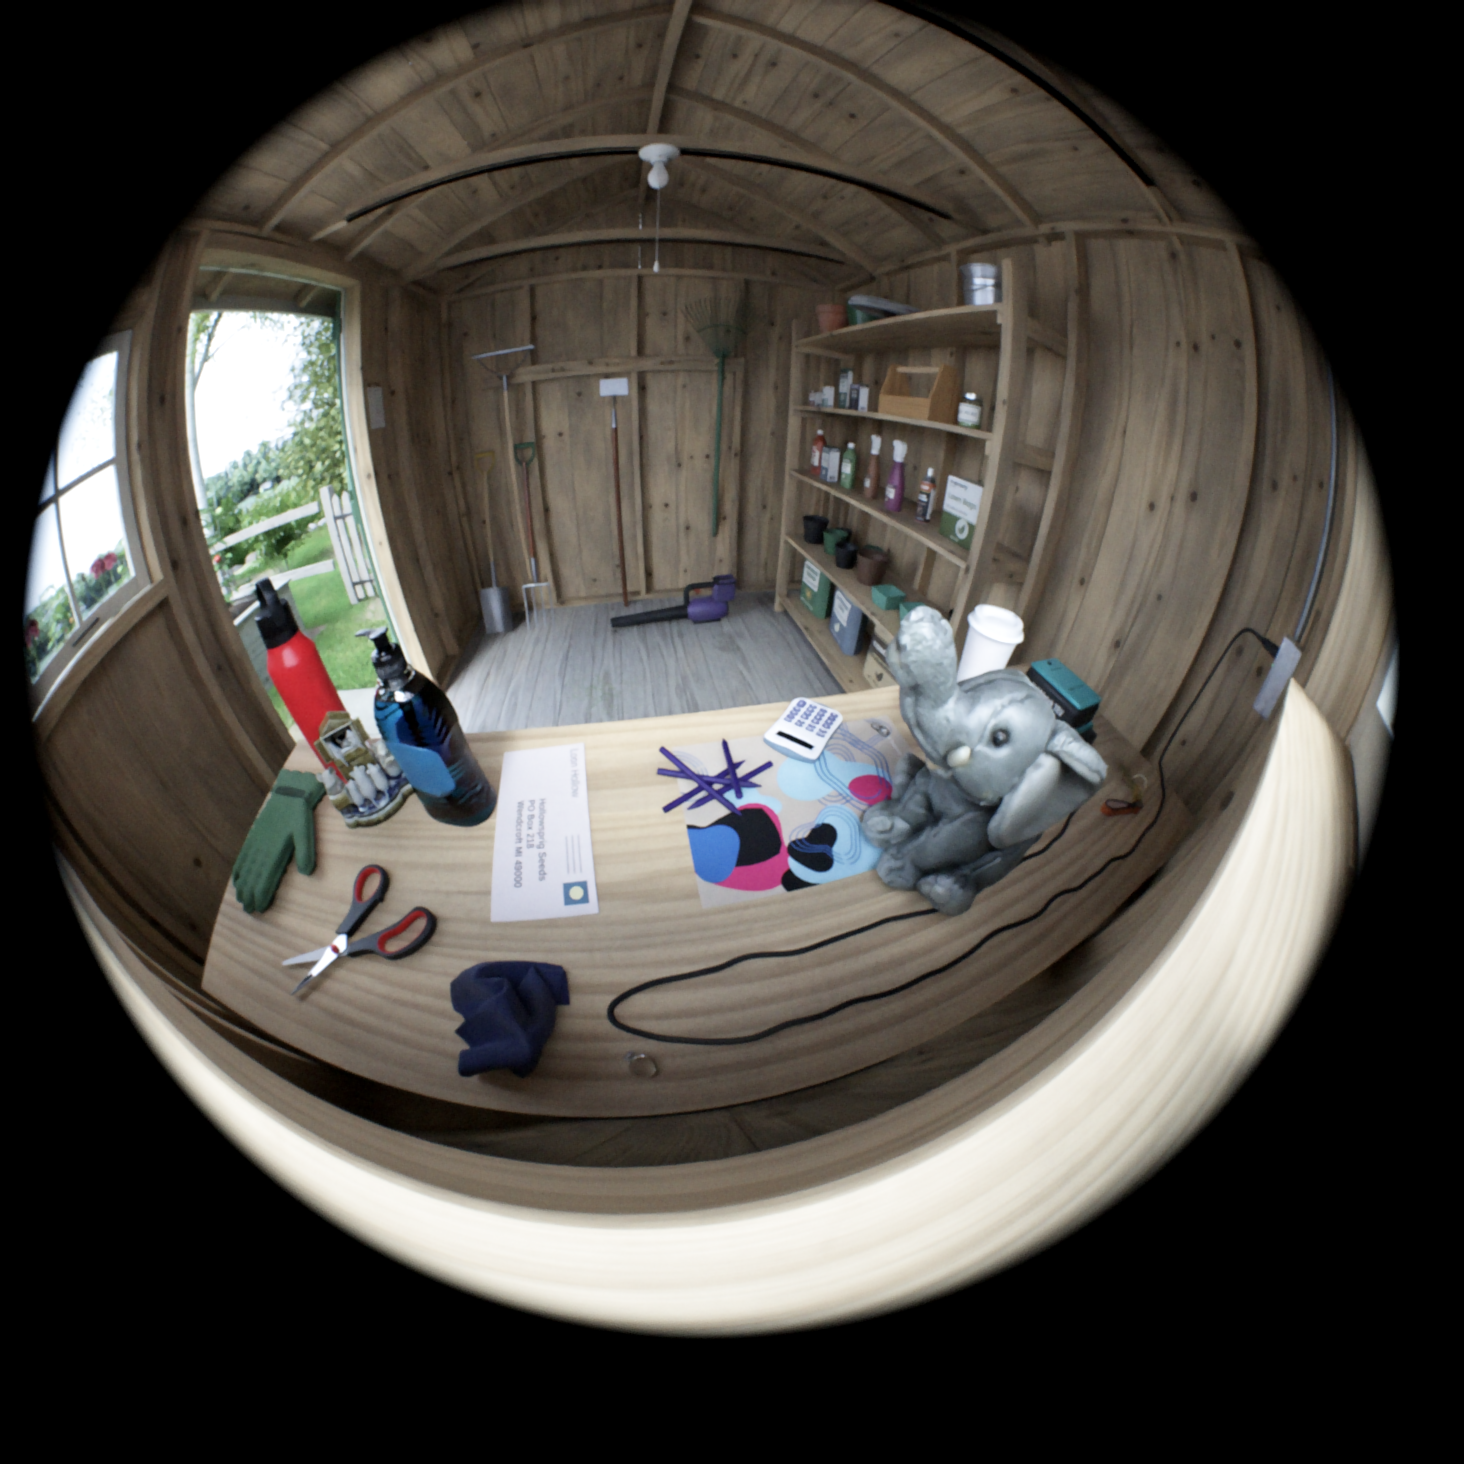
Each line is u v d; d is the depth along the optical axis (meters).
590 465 2.303
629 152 0.566
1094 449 0.795
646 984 0.264
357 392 1.037
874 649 1.745
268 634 0.282
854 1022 0.234
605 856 0.373
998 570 1.034
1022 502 1.146
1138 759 0.429
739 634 2.417
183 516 0.370
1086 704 0.423
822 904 0.331
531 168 0.795
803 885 0.349
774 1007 0.252
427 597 1.902
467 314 1.612
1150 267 0.294
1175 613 0.630
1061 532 1.004
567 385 2.011
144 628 0.284
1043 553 0.986
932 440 1.546
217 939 0.149
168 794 0.305
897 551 1.975
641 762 0.481
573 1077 0.192
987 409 1.187
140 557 0.252
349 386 1.010
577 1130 0.379
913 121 0.370
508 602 2.356
